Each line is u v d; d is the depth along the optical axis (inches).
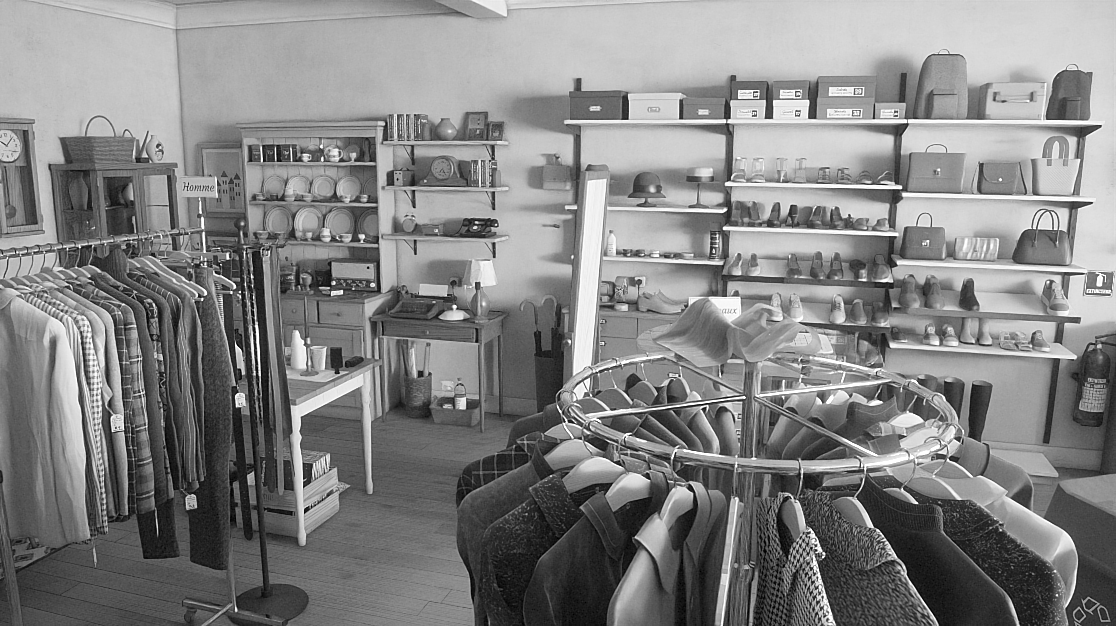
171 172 216.79
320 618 124.19
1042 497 169.68
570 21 201.45
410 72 216.03
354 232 228.09
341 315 213.74
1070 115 164.45
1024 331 184.32
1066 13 170.50
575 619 56.31
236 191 237.78
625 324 195.96
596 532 55.74
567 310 198.93
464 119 214.06
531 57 205.92
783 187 194.06
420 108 217.05
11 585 82.88
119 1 210.80
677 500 55.42
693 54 194.46
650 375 196.46
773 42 188.79
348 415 219.54
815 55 186.68
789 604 56.21
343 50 220.46
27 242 192.61
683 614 61.47
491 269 211.53
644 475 60.10
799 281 184.03
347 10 216.50
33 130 192.15
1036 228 171.12
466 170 216.47
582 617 56.32
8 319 79.11
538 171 210.82
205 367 101.28
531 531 59.21
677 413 86.45
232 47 230.23
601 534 55.72
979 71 177.46
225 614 119.06
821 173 191.00
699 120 183.72
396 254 226.94
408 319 208.93
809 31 186.10
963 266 173.25
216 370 101.30
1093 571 87.42
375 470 183.94
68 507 81.05
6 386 81.67
